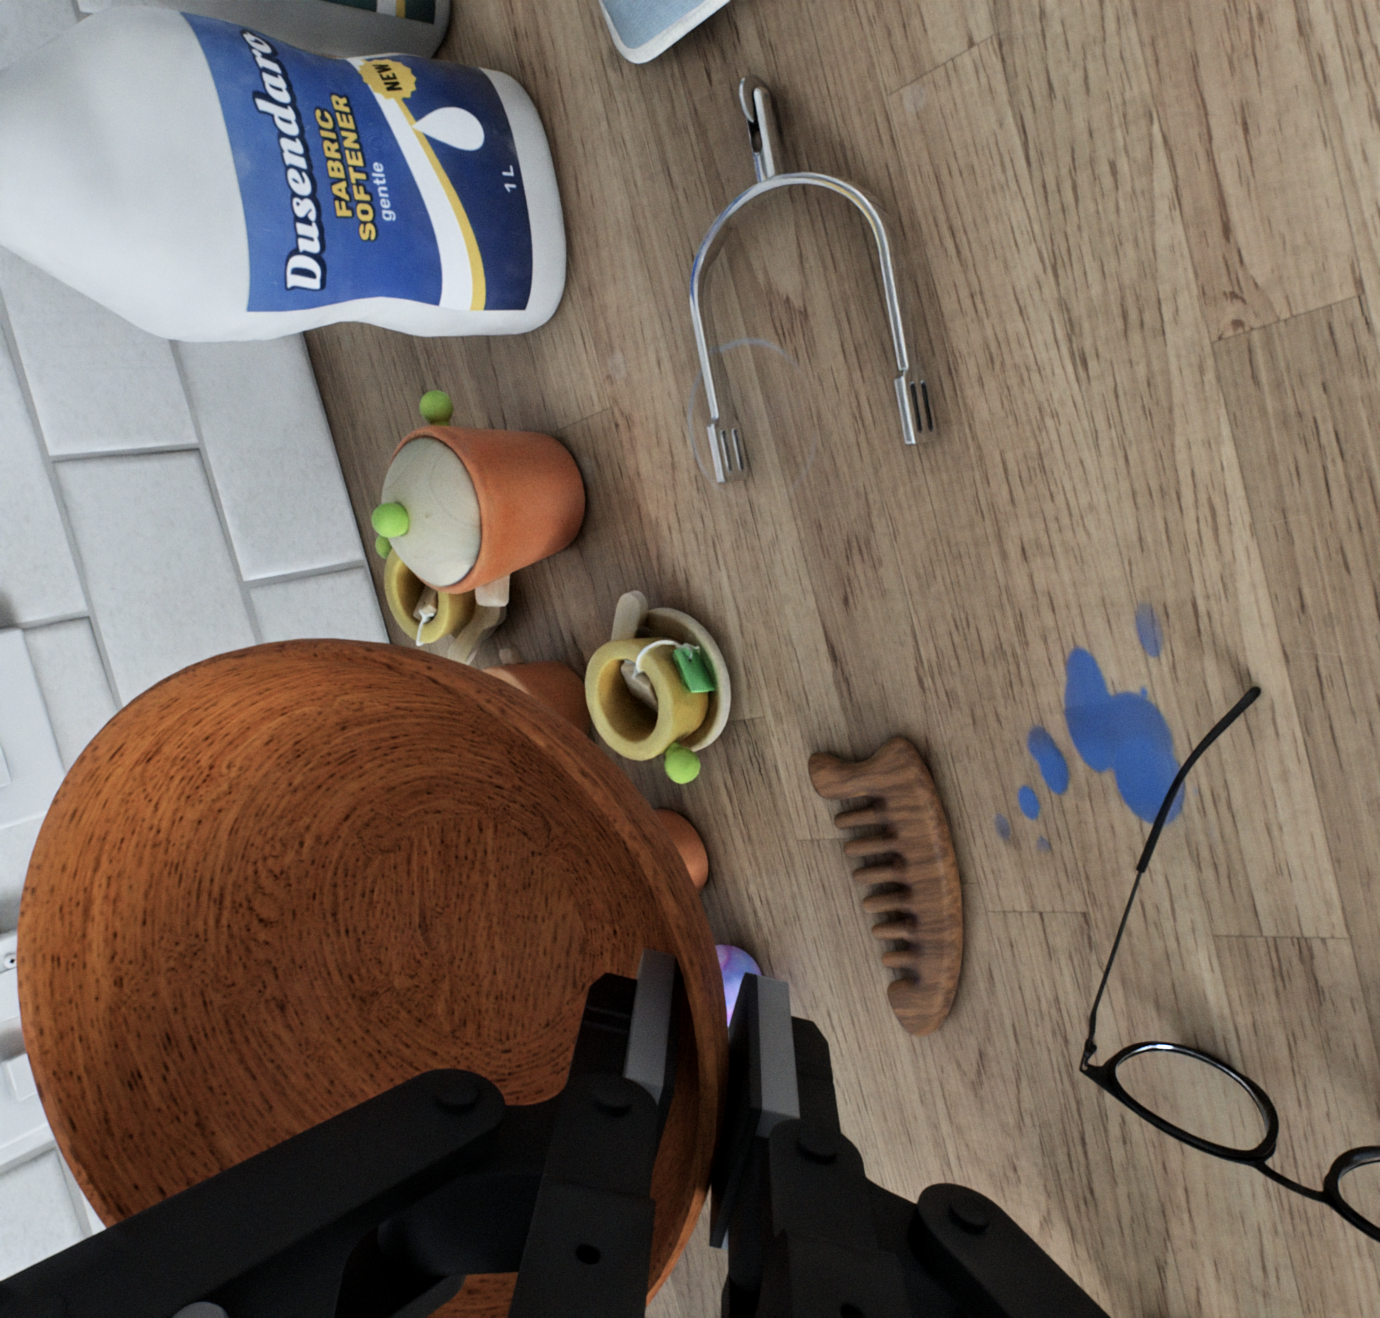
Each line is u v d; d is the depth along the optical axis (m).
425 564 0.501
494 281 0.484
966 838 0.444
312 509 0.650
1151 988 0.407
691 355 0.481
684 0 0.422
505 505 0.492
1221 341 0.347
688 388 0.486
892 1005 0.472
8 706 0.516
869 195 0.402
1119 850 0.404
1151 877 0.398
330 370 0.655
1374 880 0.351
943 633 0.431
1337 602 0.341
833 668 0.468
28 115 0.357
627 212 0.487
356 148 0.435
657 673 0.481
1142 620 0.381
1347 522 0.335
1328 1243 0.385
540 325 0.527
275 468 0.637
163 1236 0.107
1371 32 0.306
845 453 0.442
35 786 0.519
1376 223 0.315
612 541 0.536
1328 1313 0.391
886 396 0.425
